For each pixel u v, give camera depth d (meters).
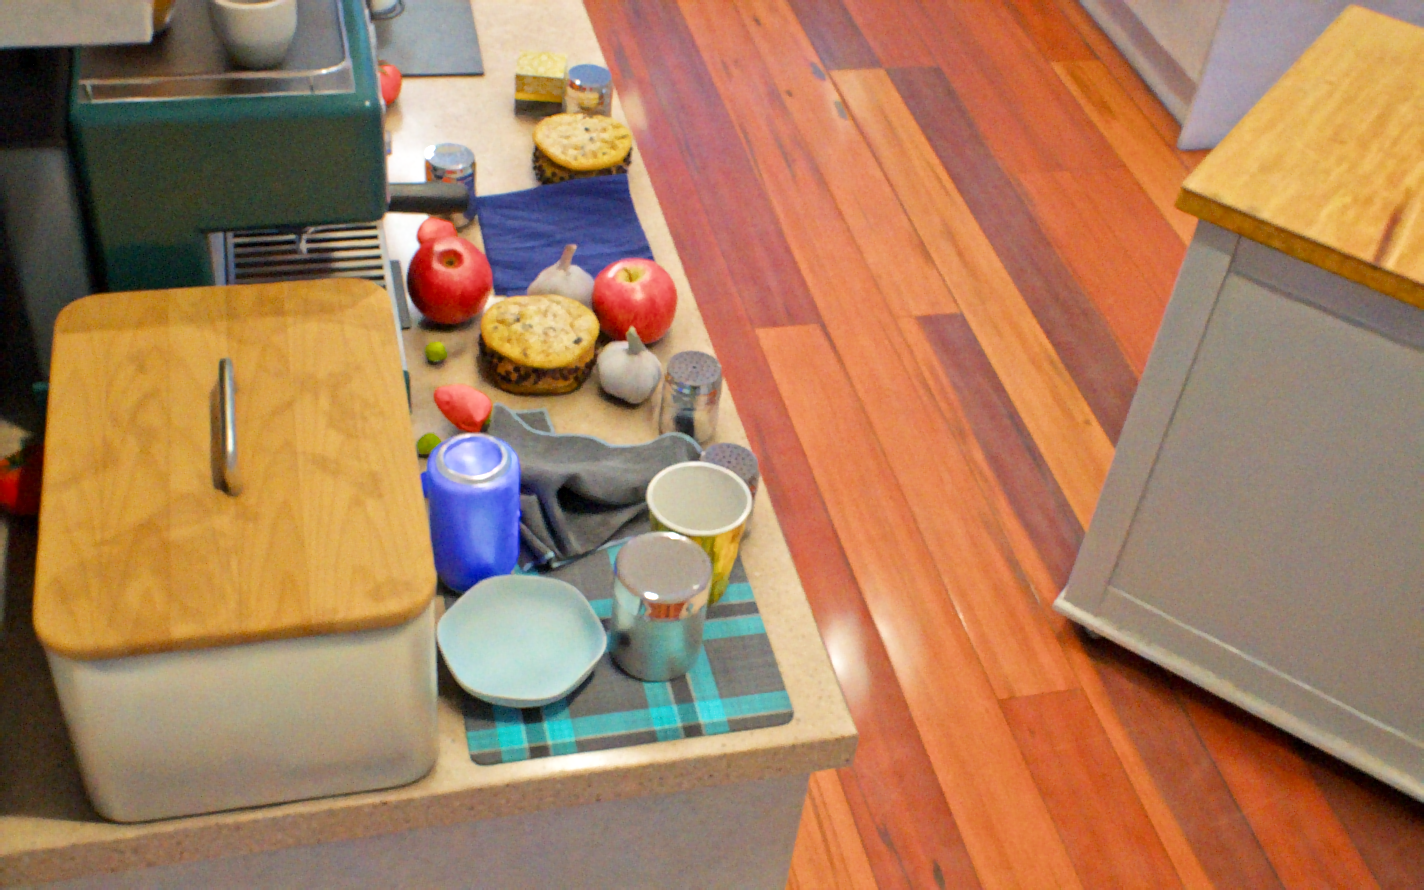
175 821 1.079
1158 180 3.487
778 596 1.277
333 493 1.057
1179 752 2.349
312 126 1.164
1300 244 1.900
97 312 1.168
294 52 1.201
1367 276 1.874
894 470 2.735
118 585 0.984
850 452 2.757
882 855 2.174
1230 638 2.325
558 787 1.144
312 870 1.164
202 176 1.171
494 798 1.135
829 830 2.195
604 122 1.674
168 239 1.200
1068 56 3.856
